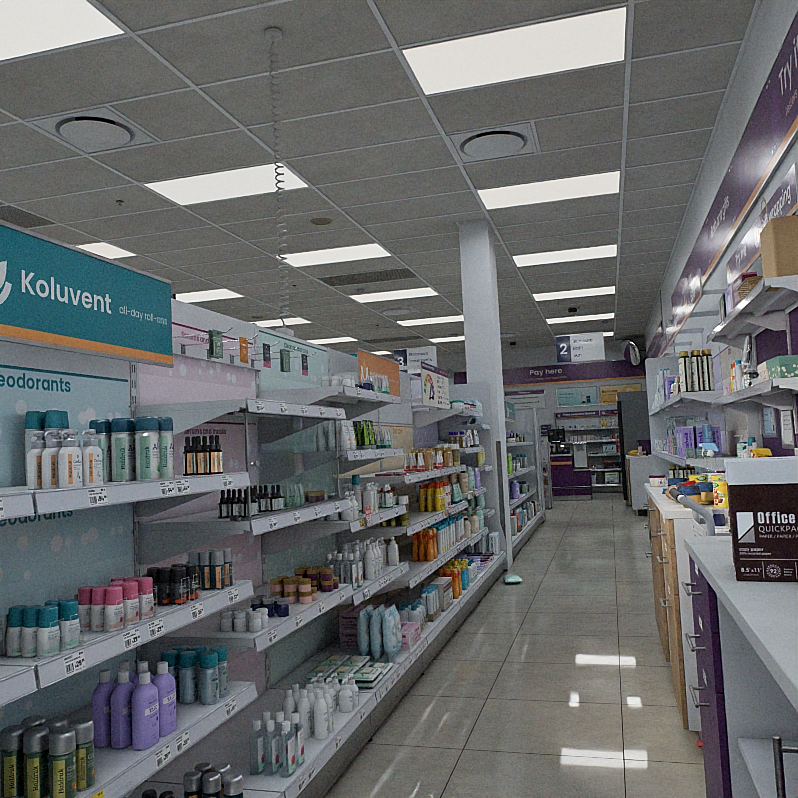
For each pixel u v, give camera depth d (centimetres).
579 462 1467.7
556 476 1468.0
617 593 575.4
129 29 373.9
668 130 531.3
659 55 424.7
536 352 1716.5
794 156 333.2
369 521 335.5
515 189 638.4
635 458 1127.9
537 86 456.3
